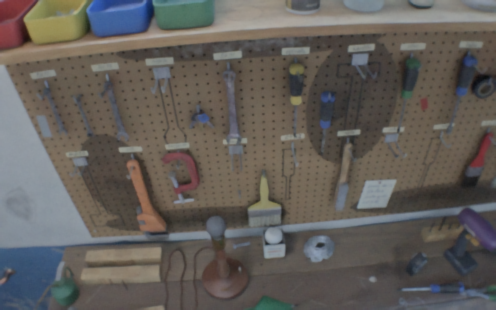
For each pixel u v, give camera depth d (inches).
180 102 37.20
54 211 48.34
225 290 46.55
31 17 26.73
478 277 46.45
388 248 50.80
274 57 34.54
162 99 36.81
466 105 39.38
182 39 26.62
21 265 56.69
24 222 49.59
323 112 37.61
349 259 50.01
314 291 46.95
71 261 51.50
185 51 33.60
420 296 45.32
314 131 40.65
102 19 25.82
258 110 38.41
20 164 42.50
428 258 49.15
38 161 42.37
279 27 26.46
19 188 45.14
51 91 35.27
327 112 37.53
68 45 26.34
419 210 51.27
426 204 50.49
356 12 27.88
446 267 47.93
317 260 49.76
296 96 35.93
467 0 28.42
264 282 48.28
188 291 47.78
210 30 26.48
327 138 41.41
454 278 46.68
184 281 48.88
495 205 53.61
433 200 50.02
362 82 36.81
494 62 35.86
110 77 34.79
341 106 38.65
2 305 65.63
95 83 35.08
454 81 37.21
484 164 45.92
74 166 41.94
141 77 35.04
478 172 45.13
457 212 53.95
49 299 64.38
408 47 34.40
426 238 50.55
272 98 37.55
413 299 45.11
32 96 35.46
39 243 52.94
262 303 44.21
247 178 44.78
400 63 35.56
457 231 50.34
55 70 33.81
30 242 52.70
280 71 35.56
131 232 50.49
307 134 40.87
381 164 44.64
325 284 47.56
